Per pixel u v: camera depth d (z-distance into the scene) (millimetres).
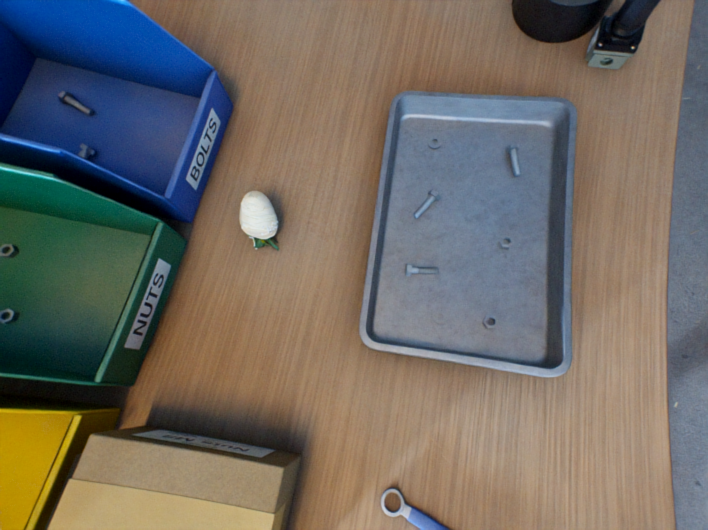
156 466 359
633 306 454
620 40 502
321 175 517
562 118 499
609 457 417
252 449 400
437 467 420
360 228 495
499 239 480
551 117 508
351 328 462
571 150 474
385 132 529
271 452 405
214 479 353
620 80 528
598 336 447
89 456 364
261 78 560
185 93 549
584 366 439
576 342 446
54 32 516
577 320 452
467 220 489
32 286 490
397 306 465
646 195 487
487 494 412
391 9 578
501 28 559
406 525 408
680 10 548
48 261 498
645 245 471
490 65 546
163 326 474
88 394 458
